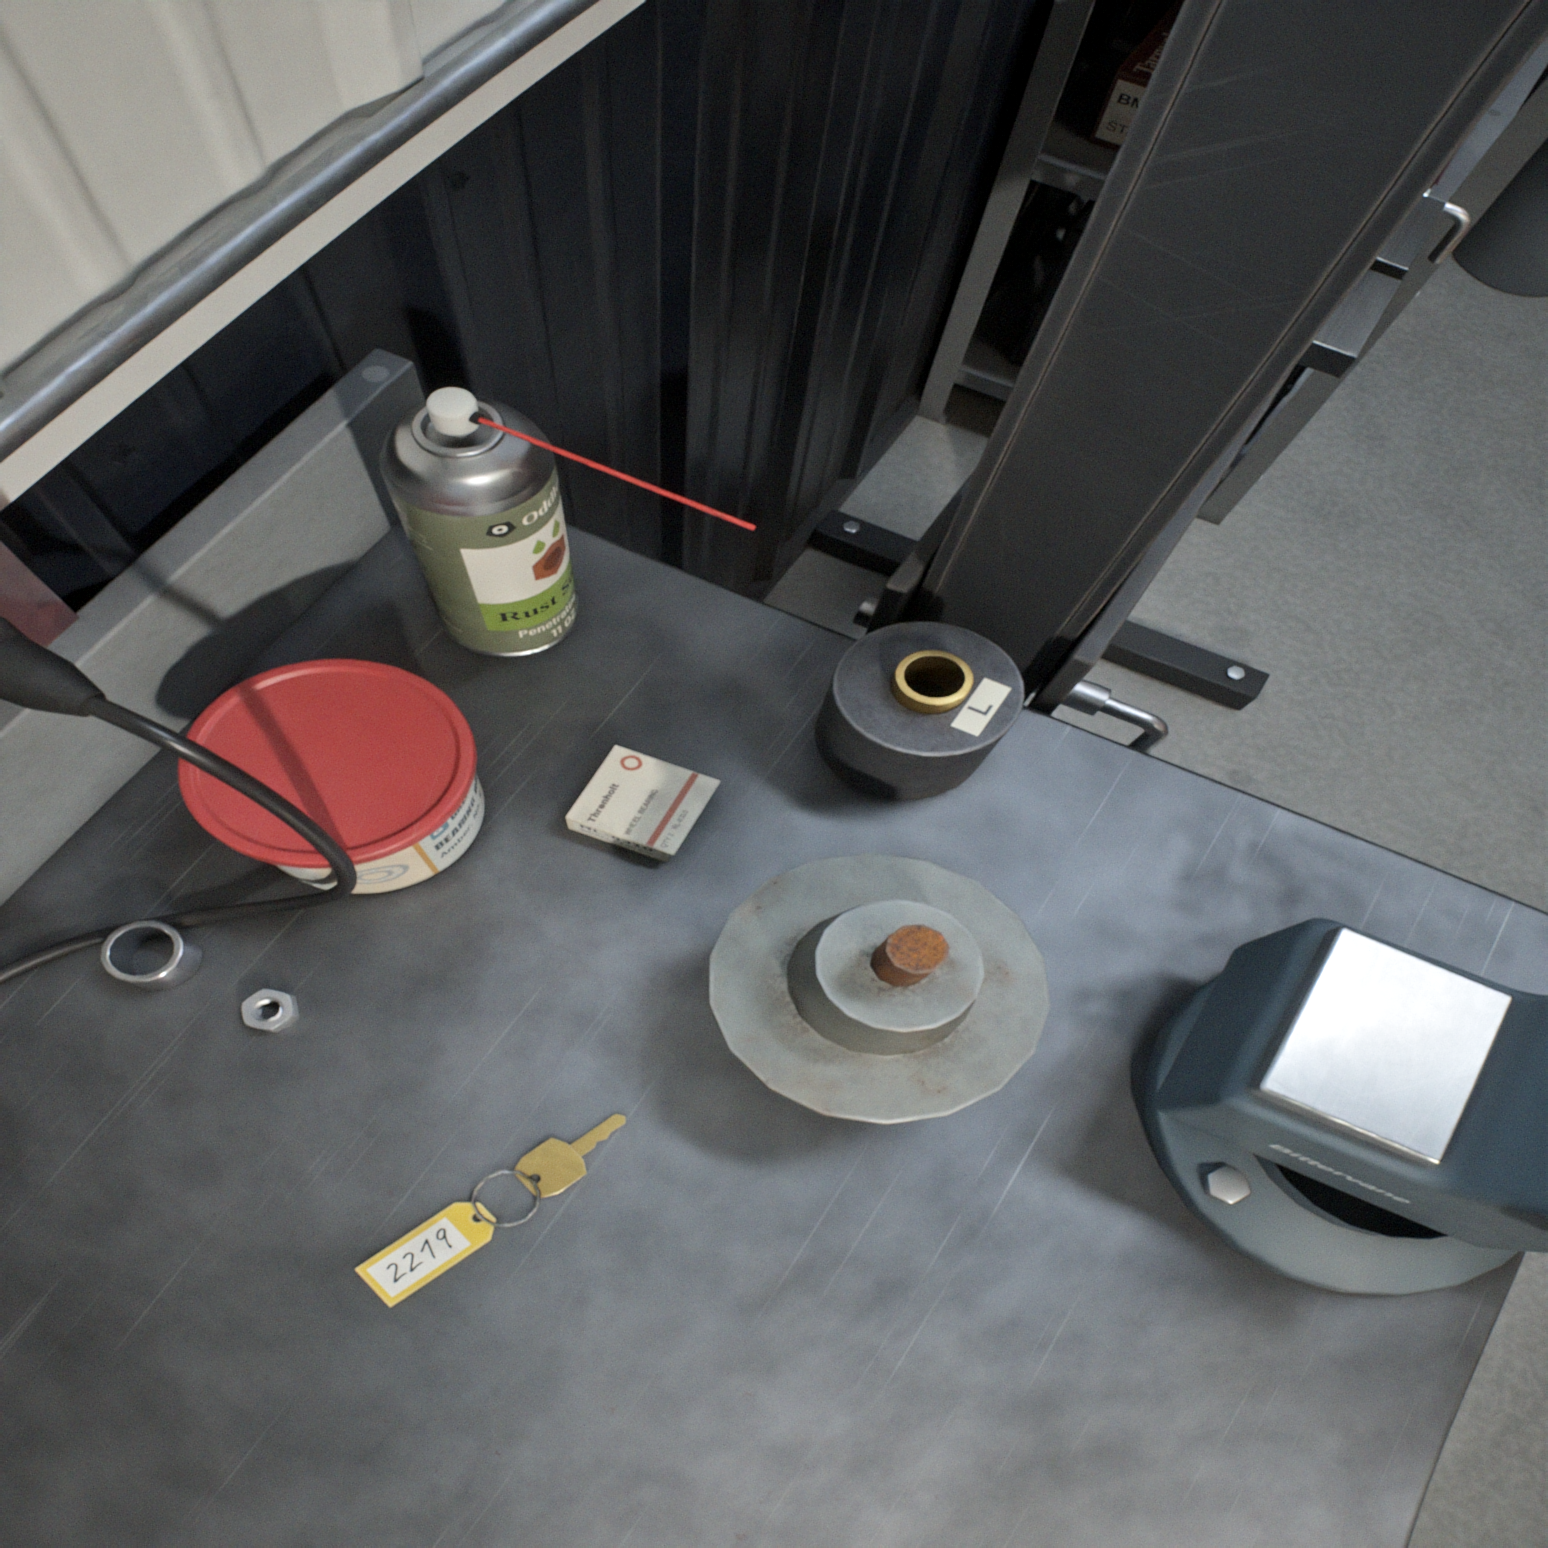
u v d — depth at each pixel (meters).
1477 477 1.829
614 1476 0.467
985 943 0.483
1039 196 1.678
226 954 0.548
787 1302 0.498
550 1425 0.474
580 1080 0.532
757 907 0.486
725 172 0.829
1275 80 0.305
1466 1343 0.501
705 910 0.567
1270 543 1.756
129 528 0.536
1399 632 1.702
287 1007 0.529
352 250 0.551
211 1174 0.508
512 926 0.559
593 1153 0.519
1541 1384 1.293
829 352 1.296
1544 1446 1.267
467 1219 0.504
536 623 0.590
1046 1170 0.525
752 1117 0.528
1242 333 0.386
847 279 1.197
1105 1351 0.495
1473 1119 0.429
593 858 0.575
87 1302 0.484
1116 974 0.564
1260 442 1.584
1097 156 1.347
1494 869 1.555
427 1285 0.494
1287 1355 0.497
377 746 0.506
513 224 0.646
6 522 0.470
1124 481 0.474
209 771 0.389
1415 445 1.849
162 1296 0.487
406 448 0.474
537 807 0.585
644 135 0.707
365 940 0.553
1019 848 0.588
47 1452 0.459
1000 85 1.236
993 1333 0.496
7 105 0.361
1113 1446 0.479
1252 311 0.377
